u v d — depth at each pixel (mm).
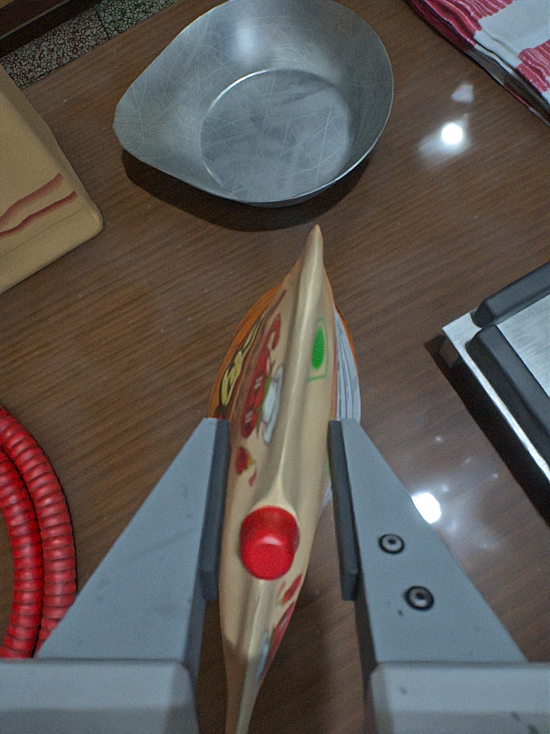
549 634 309
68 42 1585
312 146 393
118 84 428
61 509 343
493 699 64
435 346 354
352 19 367
